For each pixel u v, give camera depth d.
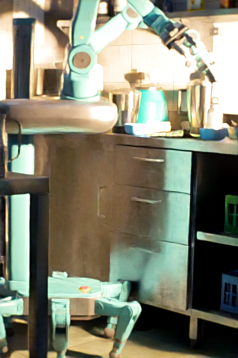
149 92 3.659
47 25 4.247
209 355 3.099
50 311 2.972
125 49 4.141
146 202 3.245
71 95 2.825
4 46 4.055
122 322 2.937
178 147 3.101
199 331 3.170
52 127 2.805
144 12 2.753
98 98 2.865
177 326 3.498
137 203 3.282
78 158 3.563
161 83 3.976
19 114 2.775
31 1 4.141
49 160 3.744
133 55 4.103
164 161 3.160
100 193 3.473
